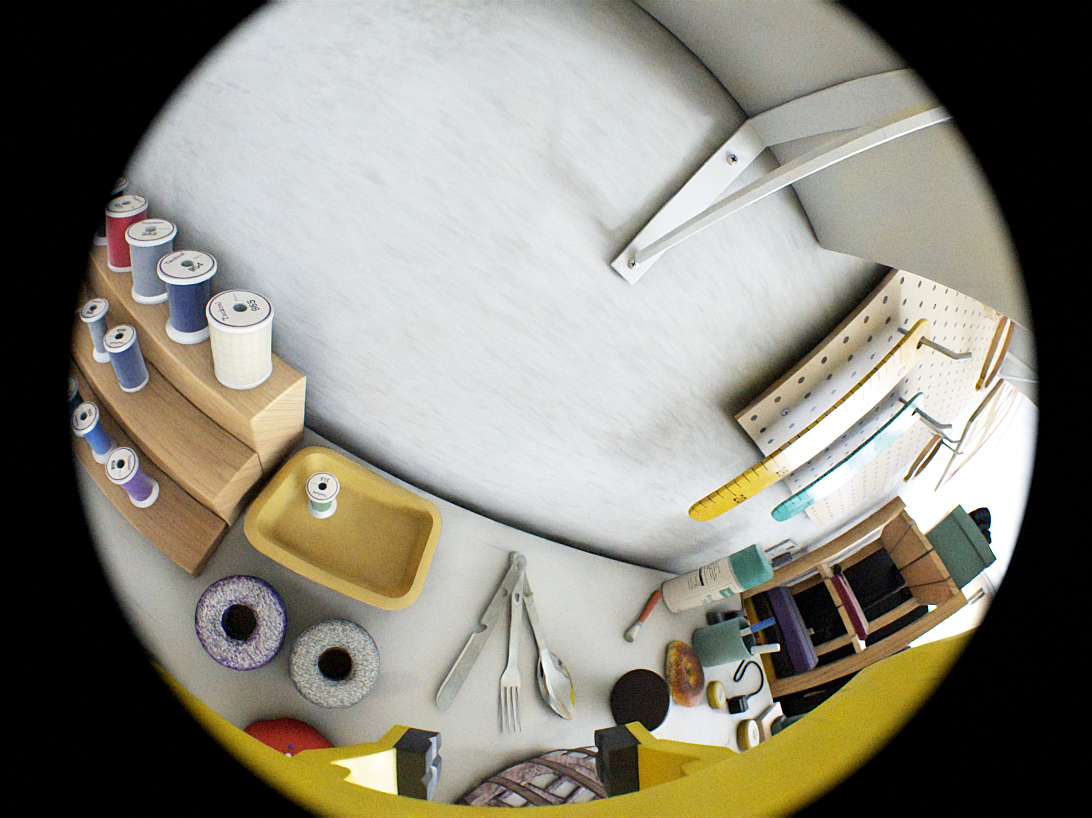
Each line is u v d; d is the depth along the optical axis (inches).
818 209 4.15
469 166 4.68
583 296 6.51
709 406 8.61
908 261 2.66
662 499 12.16
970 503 27.07
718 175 4.42
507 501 12.24
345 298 6.39
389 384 8.20
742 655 10.86
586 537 14.65
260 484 5.98
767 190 2.76
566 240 5.70
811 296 6.04
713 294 6.31
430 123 4.04
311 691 3.00
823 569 17.45
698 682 10.07
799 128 2.73
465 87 3.62
